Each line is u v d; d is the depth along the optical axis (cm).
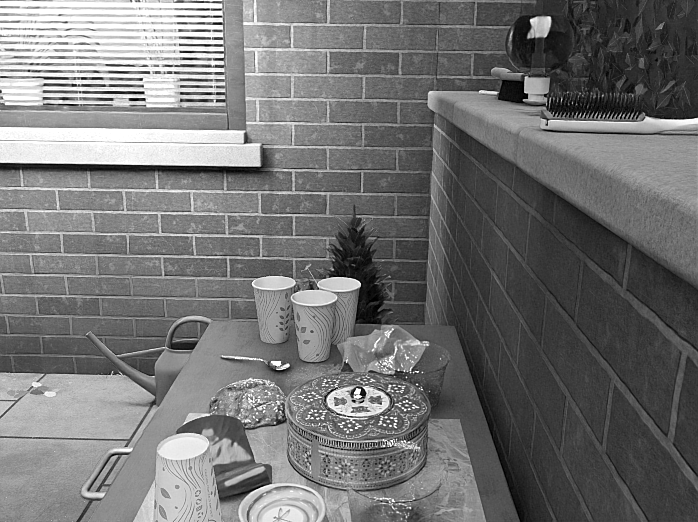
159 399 217.9
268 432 94.4
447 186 177.9
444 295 180.1
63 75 228.8
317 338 115.3
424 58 210.7
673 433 46.6
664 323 48.3
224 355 119.4
